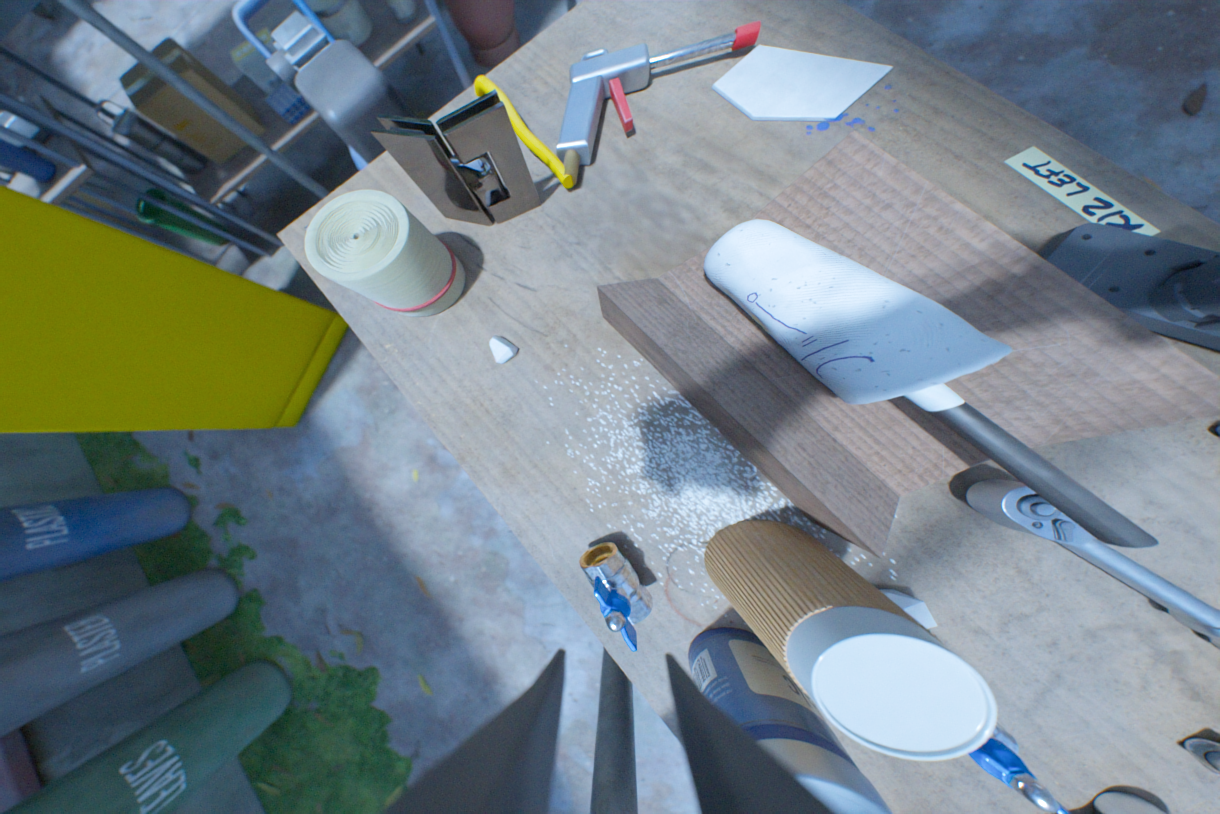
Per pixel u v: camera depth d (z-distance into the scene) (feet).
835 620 0.426
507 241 0.928
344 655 3.939
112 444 5.039
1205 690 0.581
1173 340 0.620
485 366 0.918
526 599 3.515
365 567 3.956
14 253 1.973
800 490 0.598
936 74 0.731
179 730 3.205
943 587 0.669
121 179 5.400
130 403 2.769
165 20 5.429
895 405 0.663
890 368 0.492
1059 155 0.675
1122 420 0.525
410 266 0.739
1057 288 0.511
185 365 2.958
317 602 4.068
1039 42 2.871
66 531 3.544
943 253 0.570
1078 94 2.789
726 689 0.591
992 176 0.697
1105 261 0.611
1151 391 0.497
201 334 2.944
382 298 0.819
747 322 0.732
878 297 0.489
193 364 3.005
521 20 3.991
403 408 3.989
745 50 0.823
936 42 3.039
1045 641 0.631
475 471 0.904
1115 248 0.610
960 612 0.661
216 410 3.366
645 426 0.815
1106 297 0.608
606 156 0.882
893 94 0.746
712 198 0.816
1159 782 0.586
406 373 0.970
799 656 0.427
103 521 3.811
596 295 0.863
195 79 3.030
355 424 4.121
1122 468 0.623
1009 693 0.637
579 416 0.852
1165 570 0.602
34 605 3.836
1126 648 0.606
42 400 2.353
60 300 2.201
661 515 0.793
